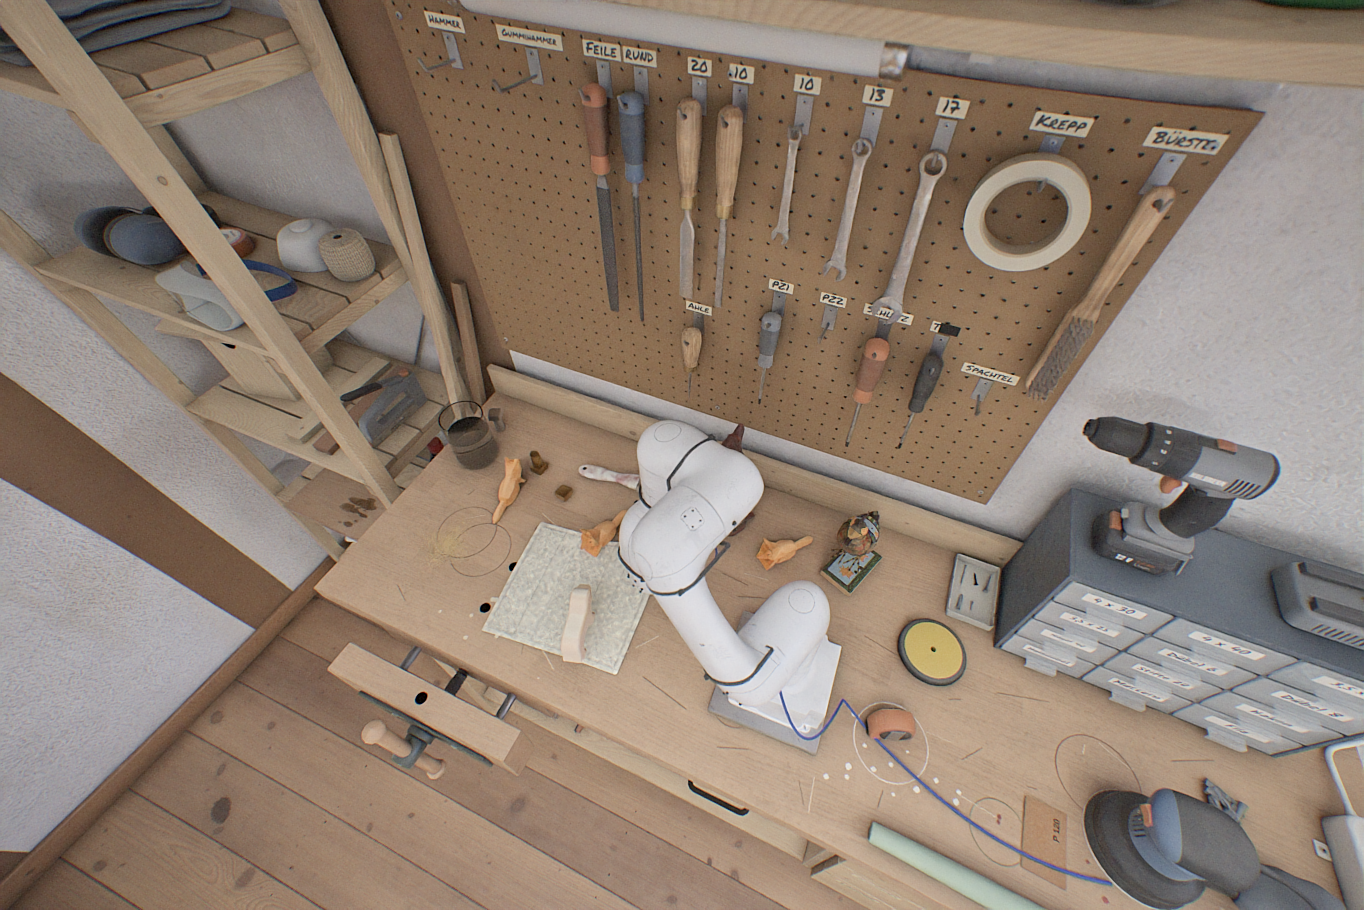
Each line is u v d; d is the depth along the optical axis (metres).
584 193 0.851
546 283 1.022
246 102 1.040
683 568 0.588
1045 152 0.586
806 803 0.819
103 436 1.292
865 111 0.625
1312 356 0.649
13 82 0.673
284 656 1.809
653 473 0.687
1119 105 0.540
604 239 0.843
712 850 1.500
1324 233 0.572
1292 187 0.556
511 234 0.971
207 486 1.520
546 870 1.472
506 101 0.795
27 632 1.295
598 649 0.952
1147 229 0.564
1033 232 0.644
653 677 0.928
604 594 1.014
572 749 1.647
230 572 1.651
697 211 0.797
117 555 1.390
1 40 0.678
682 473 0.656
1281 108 0.523
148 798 1.578
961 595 1.014
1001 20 0.403
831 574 1.030
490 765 0.921
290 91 0.978
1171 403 0.746
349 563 1.052
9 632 1.269
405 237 1.058
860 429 0.966
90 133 0.681
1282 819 0.824
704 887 1.453
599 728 0.879
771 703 0.830
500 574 1.041
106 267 1.064
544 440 1.243
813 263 0.782
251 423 1.304
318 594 1.940
